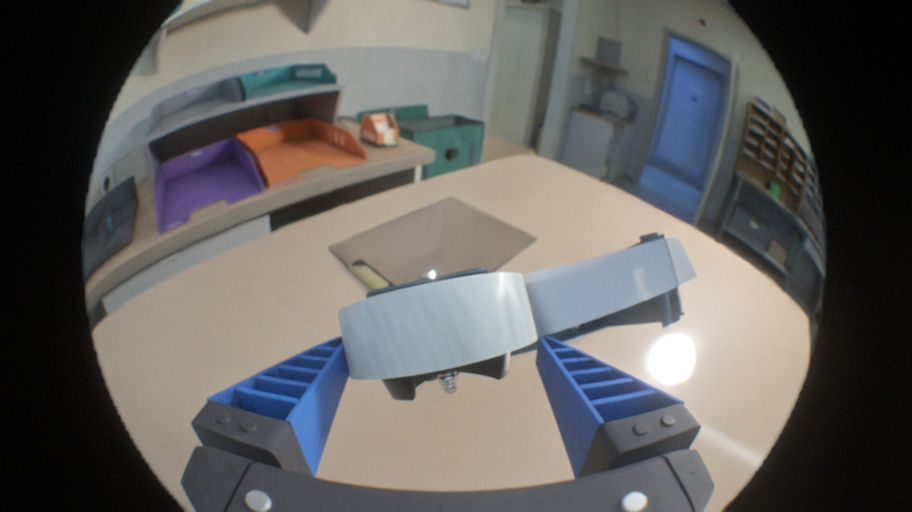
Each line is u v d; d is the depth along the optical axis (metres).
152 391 0.231
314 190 0.659
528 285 0.240
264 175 0.604
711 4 1.585
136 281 0.400
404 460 0.265
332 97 0.794
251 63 0.838
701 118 3.624
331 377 0.102
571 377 0.096
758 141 2.098
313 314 0.407
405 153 0.835
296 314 0.402
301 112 0.968
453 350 0.096
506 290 0.111
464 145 1.310
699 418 0.298
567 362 0.108
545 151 2.924
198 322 0.350
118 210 0.443
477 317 0.101
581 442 0.078
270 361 0.332
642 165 3.412
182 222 0.462
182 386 0.262
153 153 0.505
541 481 0.254
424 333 0.097
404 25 1.215
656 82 2.826
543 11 3.015
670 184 3.904
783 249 1.989
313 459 0.076
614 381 0.090
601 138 2.681
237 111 0.822
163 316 0.336
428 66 1.448
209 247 0.538
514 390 0.347
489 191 0.793
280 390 0.087
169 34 0.447
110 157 0.479
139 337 0.286
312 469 0.074
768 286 0.590
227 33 0.684
